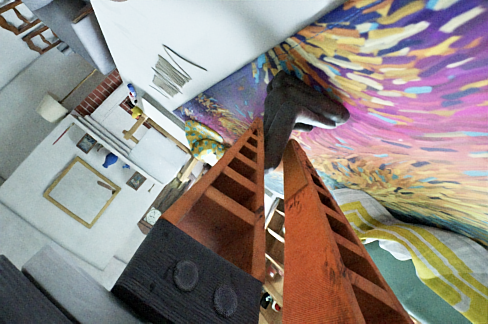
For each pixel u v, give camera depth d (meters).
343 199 0.223
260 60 0.136
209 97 0.262
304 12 0.089
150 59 0.293
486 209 0.101
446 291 0.153
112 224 1.896
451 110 0.073
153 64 0.304
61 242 1.687
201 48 0.176
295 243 0.055
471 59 0.056
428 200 0.132
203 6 0.130
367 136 0.125
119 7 0.212
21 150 1.998
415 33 0.063
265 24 0.110
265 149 0.088
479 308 0.144
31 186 1.709
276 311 1.586
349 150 0.153
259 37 0.121
